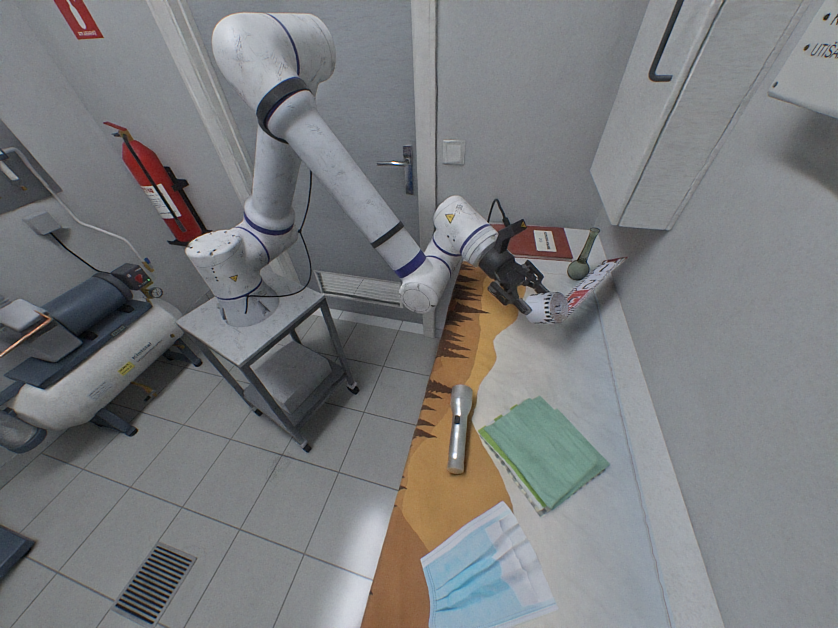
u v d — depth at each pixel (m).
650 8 0.660
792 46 0.433
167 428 1.534
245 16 0.514
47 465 1.424
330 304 2.100
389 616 0.412
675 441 0.541
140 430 1.532
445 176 1.203
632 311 0.771
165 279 1.914
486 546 0.455
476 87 0.979
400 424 1.496
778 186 0.419
